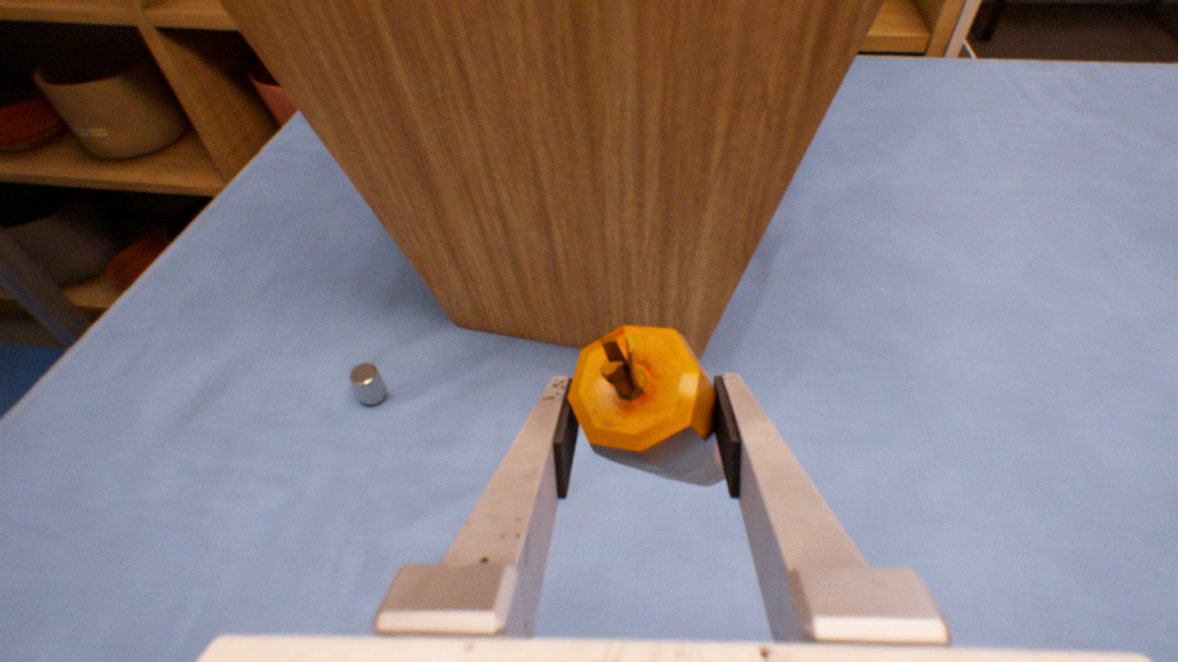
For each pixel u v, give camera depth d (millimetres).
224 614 348
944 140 647
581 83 270
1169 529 365
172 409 445
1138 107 677
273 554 371
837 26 223
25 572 369
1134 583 345
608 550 365
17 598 359
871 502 381
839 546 92
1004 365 448
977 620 334
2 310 1690
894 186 597
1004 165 614
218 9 971
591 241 359
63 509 395
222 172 1189
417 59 281
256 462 413
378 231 575
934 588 346
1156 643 325
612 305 409
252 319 503
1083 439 406
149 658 335
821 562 89
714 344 470
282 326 497
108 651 338
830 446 408
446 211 369
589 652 68
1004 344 461
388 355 473
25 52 1494
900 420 420
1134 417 416
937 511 376
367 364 429
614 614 341
